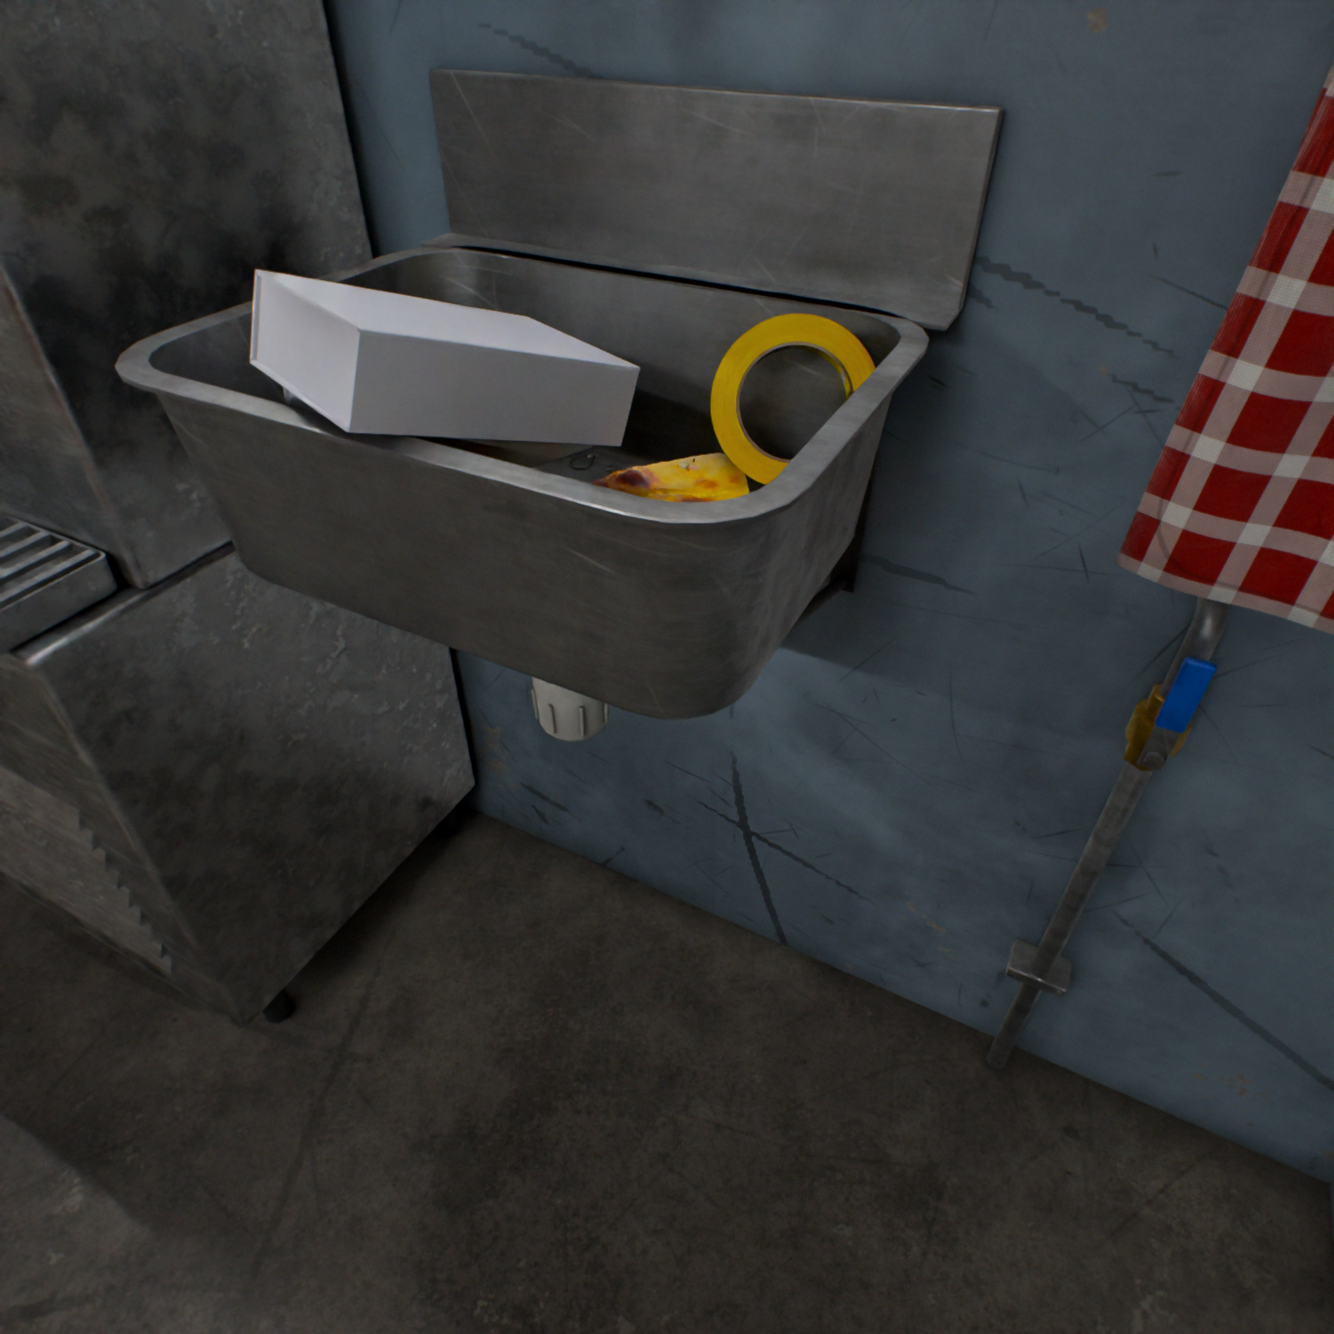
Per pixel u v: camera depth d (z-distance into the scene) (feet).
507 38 2.190
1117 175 1.776
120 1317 2.786
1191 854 2.603
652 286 2.191
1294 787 2.335
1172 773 2.481
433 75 2.294
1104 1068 3.320
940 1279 2.880
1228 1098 3.103
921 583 2.513
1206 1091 3.135
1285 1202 3.065
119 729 2.412
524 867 4.167
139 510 2.276
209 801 2.771
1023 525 2.277
